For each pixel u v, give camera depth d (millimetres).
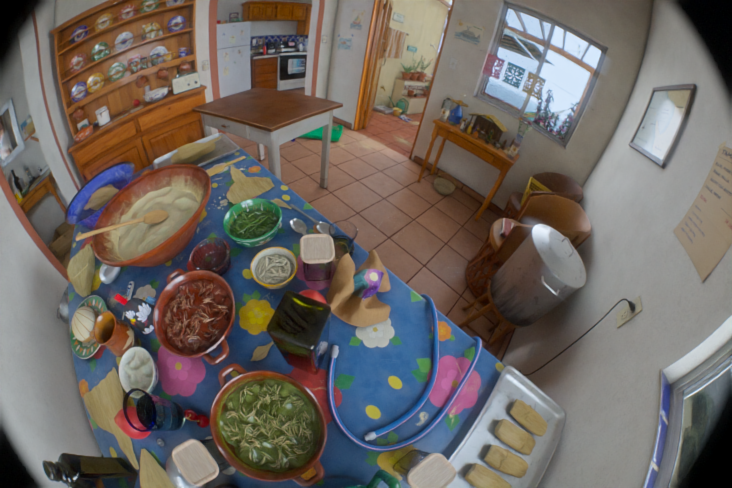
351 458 303
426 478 224
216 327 385
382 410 373
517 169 1833
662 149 316
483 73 1552
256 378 344
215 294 435
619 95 739
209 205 663
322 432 292
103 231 375
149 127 1292
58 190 889
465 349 475
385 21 1997
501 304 879
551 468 251
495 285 935
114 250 405
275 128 1104
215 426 259
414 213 1989
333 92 2913
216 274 443
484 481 244
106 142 1013
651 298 279
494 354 1212
